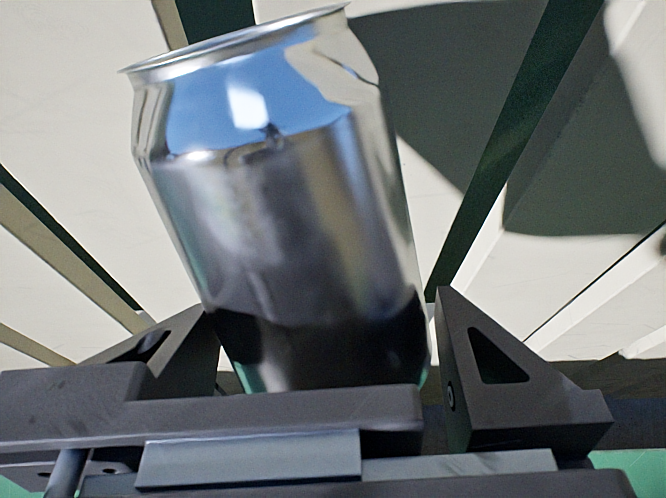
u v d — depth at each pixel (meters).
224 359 0.493
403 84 0.174
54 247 0.297
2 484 0.378
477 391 0.112
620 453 0.393
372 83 0.101
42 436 0.086
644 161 0.219
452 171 0.221
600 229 0.274
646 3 0.148
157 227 0.257
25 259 0.285
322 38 0.095
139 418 0.087
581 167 0.221
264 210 0.095
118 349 0.115
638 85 0.178
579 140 0.204
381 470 0.084
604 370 0.594
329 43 0.095
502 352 0.120
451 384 0.126
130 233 0.262
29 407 0.090
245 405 0.087
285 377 0.121
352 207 0.102
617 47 0.163
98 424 0.086
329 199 0.098
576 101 0.187
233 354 0.127
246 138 0.089
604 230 0.275
